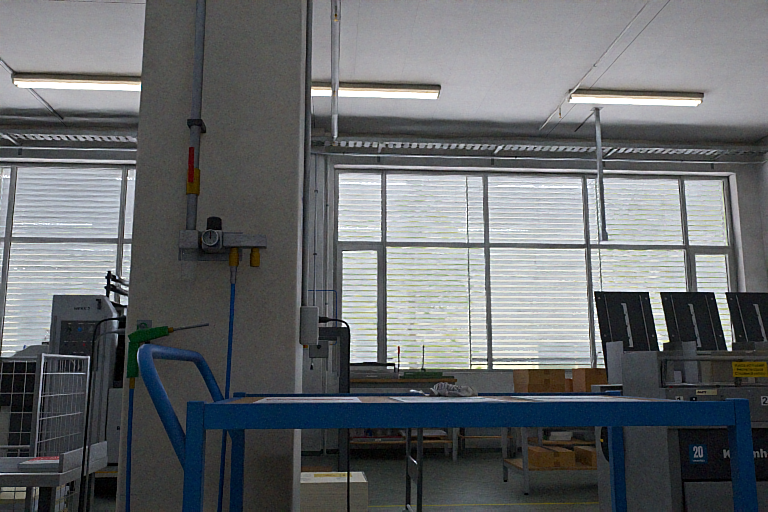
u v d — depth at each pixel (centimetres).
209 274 188.0
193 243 181.4
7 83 750.8
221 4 201.0
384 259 898.9
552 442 775.0
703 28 633.5
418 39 653.5
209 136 194.3
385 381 771.7
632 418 123.7
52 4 590.4
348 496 201.8
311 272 857.5
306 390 833.6
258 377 184.4
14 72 720.6
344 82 749.7
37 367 308.5
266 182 193.3
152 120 193.8
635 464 248.2
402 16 611.3
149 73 196.0
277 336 186.6
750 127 889.4
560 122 870.5
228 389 178.2
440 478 643.5
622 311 291.8
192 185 184.8
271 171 194.0
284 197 193.0
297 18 202.1
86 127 882.7
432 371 830.5
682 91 775.3
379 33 641.8
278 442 182.1
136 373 179.0
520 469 568.6
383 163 904.1
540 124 877.3
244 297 187.6
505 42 659.7
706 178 952.5
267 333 186.5
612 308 292.1
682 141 940.5
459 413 121.6
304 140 219.2
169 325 185.0
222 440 176.0
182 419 181.2
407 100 799.4
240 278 188.4
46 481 224.3
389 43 661.3
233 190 192.3
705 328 291.4
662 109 828.1
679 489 222.6
